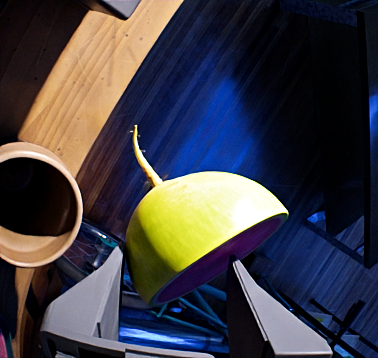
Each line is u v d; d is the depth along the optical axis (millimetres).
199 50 1562
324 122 1863
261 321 149
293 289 2464
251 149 1886
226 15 1577
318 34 1667
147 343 1667
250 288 173
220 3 1543
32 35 353
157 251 170
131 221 189
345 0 1691
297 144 2050
